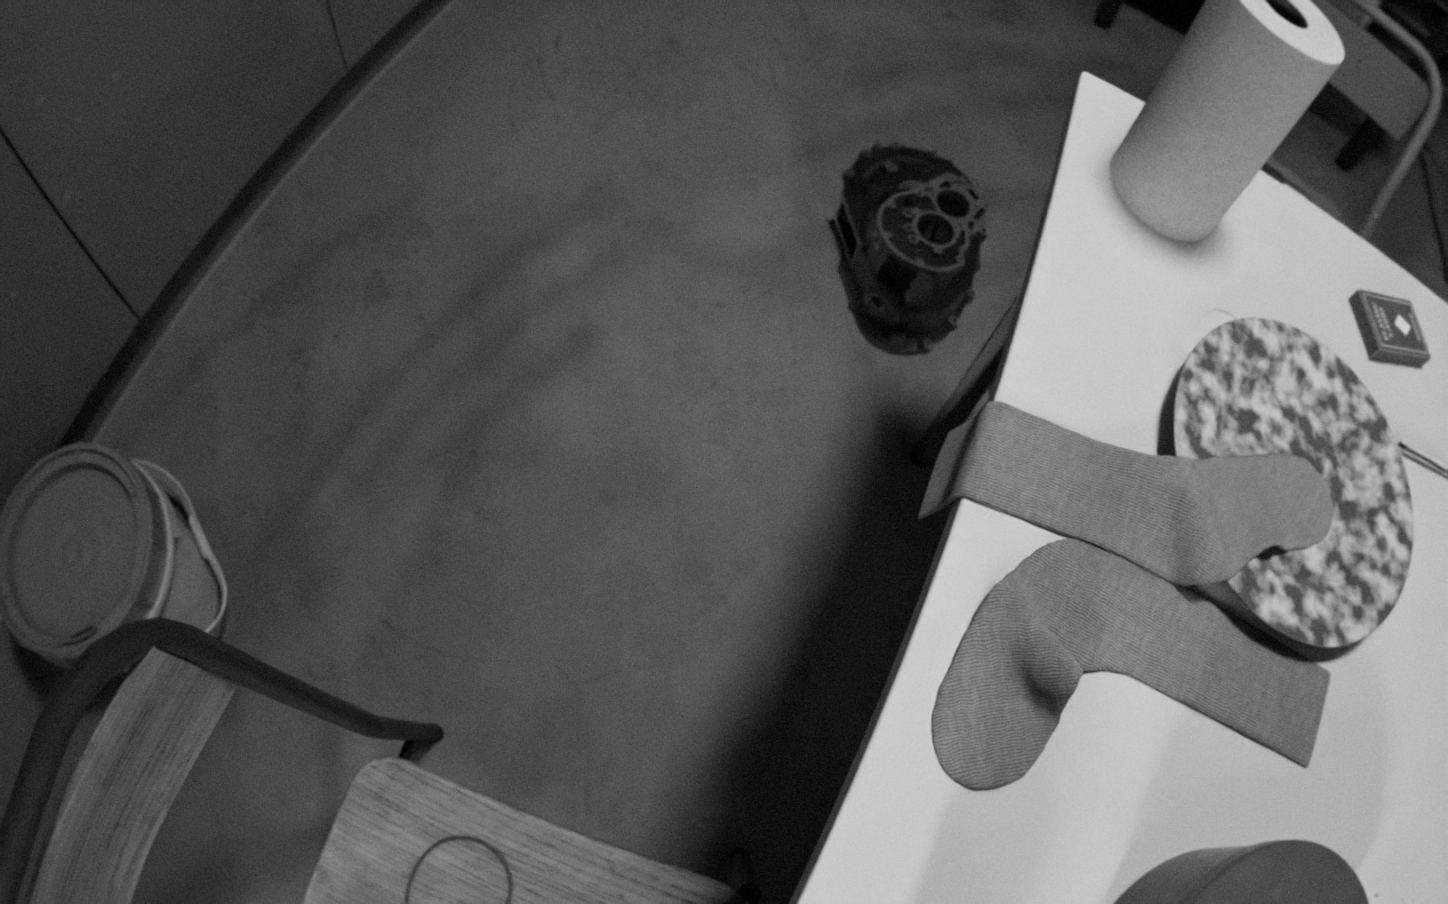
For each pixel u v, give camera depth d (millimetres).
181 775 475
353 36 1380
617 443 1331
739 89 1654
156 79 987
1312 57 436
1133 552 525
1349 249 677
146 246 1134
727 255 1484
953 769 467
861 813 457
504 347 1383
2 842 303
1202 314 617
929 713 483
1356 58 913
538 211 1496
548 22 1709
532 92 1617
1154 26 1933
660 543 1274
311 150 1527
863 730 1184
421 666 1174
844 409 1382
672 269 1464
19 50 722
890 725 479
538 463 1309
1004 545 527
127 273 1116
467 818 687
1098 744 479
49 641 879
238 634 1163
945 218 1325
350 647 1174
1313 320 631
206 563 1160
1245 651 504
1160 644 503
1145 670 496
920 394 1403
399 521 1256
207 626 1144
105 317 1105
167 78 1008
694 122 1607
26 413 1001
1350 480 562
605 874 678
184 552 1073
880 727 478
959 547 525
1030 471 545
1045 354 586
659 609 1235
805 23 1761
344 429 1307
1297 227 676
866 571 1278
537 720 1158
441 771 1117
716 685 1197
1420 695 498
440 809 688
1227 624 511
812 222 1527
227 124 1187
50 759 331
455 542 1250
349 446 1296
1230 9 462
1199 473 529
